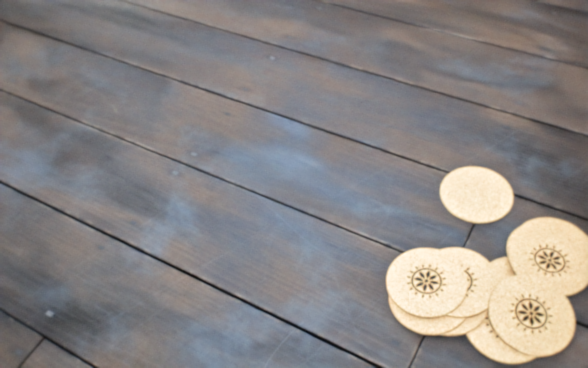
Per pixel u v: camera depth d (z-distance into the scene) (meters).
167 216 0.812
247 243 0.773
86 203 0.838
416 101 0.921
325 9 1.099
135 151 0.898
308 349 0.672
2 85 1.027
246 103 0.951
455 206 0.780
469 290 0.689
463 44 1.002
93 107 0.971
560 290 0.681
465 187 0.799
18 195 0.858
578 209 0.767
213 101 0.957
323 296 0.714
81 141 0.921
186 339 0.692
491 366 0.643
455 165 0.831
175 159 0.881
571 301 0.685
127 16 1.135
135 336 0.699
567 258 0.709
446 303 0.679
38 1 1.194
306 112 0.924
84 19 1.140
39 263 0.778
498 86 0.928
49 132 0.940
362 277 0.727
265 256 0.757
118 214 0.821
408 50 1.003
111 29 1.111
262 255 0.759
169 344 0.689
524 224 0.753
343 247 0.757
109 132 0.930
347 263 0.741
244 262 0.754
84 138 0.925
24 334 0.712
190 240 0.783
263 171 0.851
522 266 0.705
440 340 0.667
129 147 0.904
